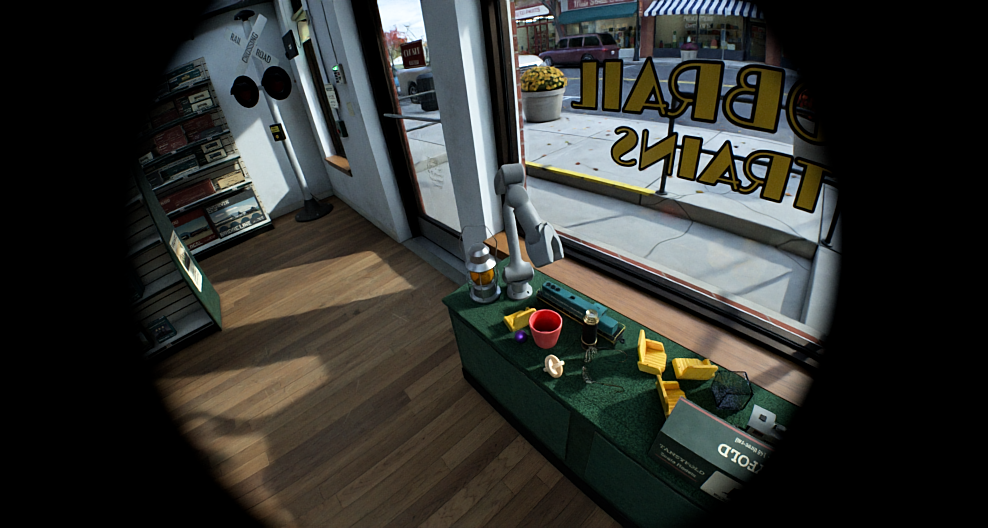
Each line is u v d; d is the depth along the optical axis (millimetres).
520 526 1048
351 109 2437
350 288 2431
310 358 1868
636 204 2983
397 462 1304
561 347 1050
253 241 3392
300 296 2418
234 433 1451
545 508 1090
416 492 1191
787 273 1908
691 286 1233
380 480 1242
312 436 1435
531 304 1239
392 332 1984
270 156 3626
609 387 902
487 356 1245
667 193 2768
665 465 683
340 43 2093
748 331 953
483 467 1253
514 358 1038
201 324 2060
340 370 1771
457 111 1425
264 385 1716
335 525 1086
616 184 3068
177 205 2912
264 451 1369
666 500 725
